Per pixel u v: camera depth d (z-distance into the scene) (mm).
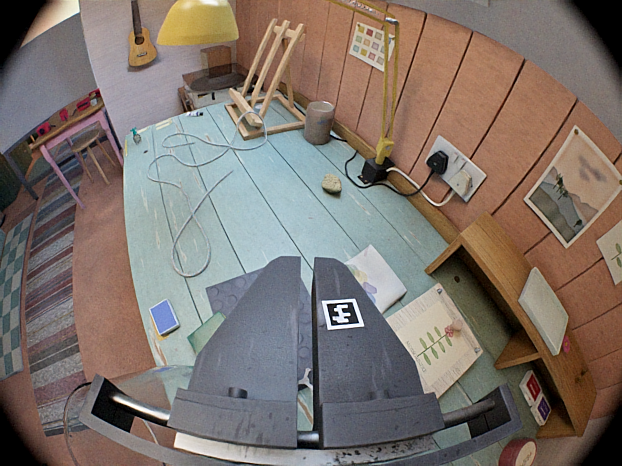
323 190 616
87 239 1261
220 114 809
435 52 373
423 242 556
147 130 732
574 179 236
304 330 409
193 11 220
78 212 1376
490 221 412
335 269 109
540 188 310
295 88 904
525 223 369
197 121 773
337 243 527
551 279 334
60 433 489
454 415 54
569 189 252
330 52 635
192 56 1113
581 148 201
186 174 605
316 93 808
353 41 536
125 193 547
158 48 935
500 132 346
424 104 475
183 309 404
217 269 461
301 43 722
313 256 503
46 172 1326
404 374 66
